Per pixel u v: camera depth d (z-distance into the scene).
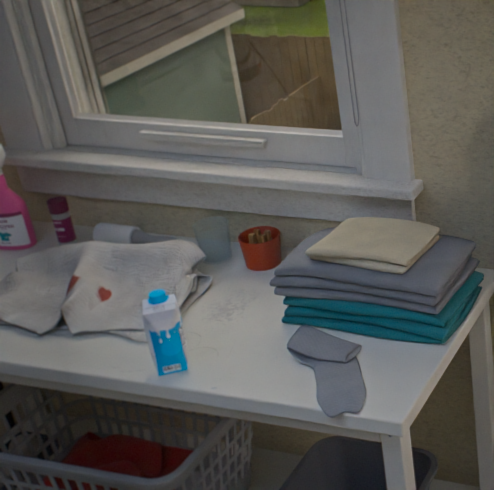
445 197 2.134
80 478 2.183
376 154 2.118
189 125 2.308
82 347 1.993
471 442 2.423
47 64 2.354
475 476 2.468
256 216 2.324
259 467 2.573
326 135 2.197
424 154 2.103
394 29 1.974
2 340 2.038
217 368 1.893
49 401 2.558
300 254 2.005
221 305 2.106
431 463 2.319
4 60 2.329
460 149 2.070
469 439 2.421
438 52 1.988
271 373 1.866
